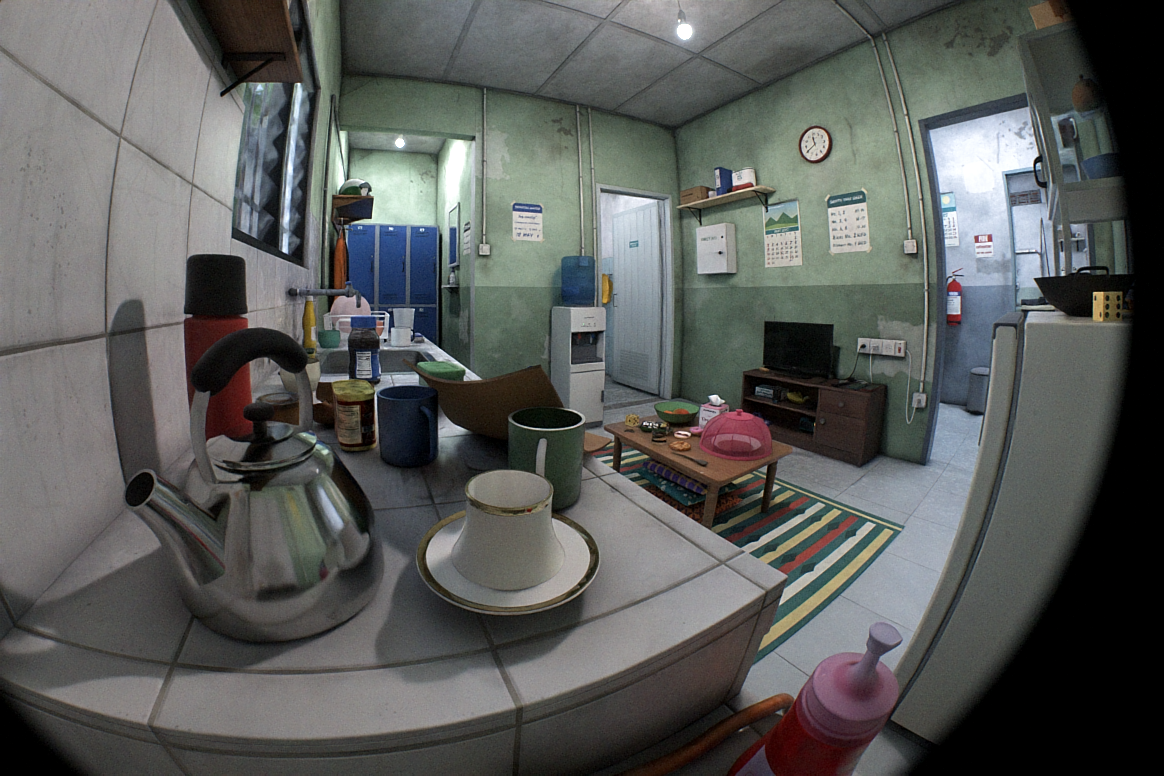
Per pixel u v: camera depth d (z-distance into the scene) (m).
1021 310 2.589
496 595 0.217
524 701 0.148
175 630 0.155
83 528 0.199
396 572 0.265
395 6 1.991
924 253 1.527
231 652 0.154
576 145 3.308
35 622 0.102
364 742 0.119
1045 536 0.190
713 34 2.082
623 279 4.296
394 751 0.122
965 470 1.190
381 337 1.751
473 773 0.134
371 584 0.231
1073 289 0.266
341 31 2.168
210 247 0.563
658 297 3.732
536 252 3.171
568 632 0.201
